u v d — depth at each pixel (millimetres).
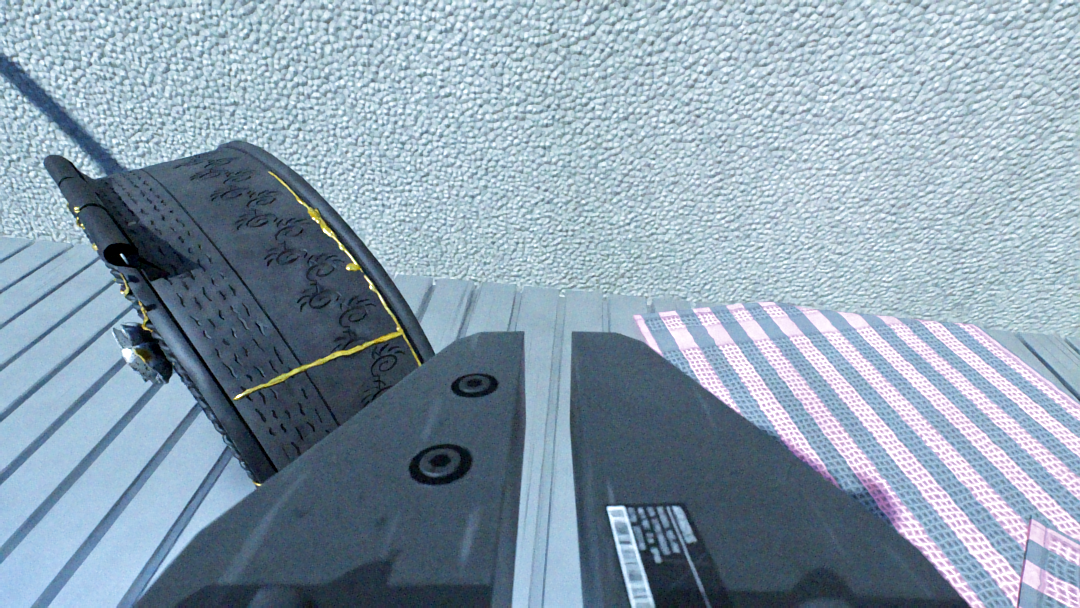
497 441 66
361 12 491
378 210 649
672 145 551
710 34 474
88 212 227
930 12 445
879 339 525
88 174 656
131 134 609
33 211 709
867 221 591
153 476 372
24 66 563
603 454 63
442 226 656
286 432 228
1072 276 614
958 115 501
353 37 507
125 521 345
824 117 515
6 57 558
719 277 669
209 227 254
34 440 393
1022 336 544
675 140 547
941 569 339
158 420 412
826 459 405
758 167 559
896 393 465
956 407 454
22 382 437
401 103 549
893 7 445
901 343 521
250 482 372
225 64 539
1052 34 447
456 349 95
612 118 537
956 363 500
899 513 370
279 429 226
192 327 221
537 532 363
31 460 379
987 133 510
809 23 460
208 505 357
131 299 228
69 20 523
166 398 430
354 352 250
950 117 503
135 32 525
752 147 544
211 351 219
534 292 569
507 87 526
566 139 558
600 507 54
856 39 465
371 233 676
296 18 500
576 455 84
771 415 438
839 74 486
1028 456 415
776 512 53
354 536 51
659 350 498
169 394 433
